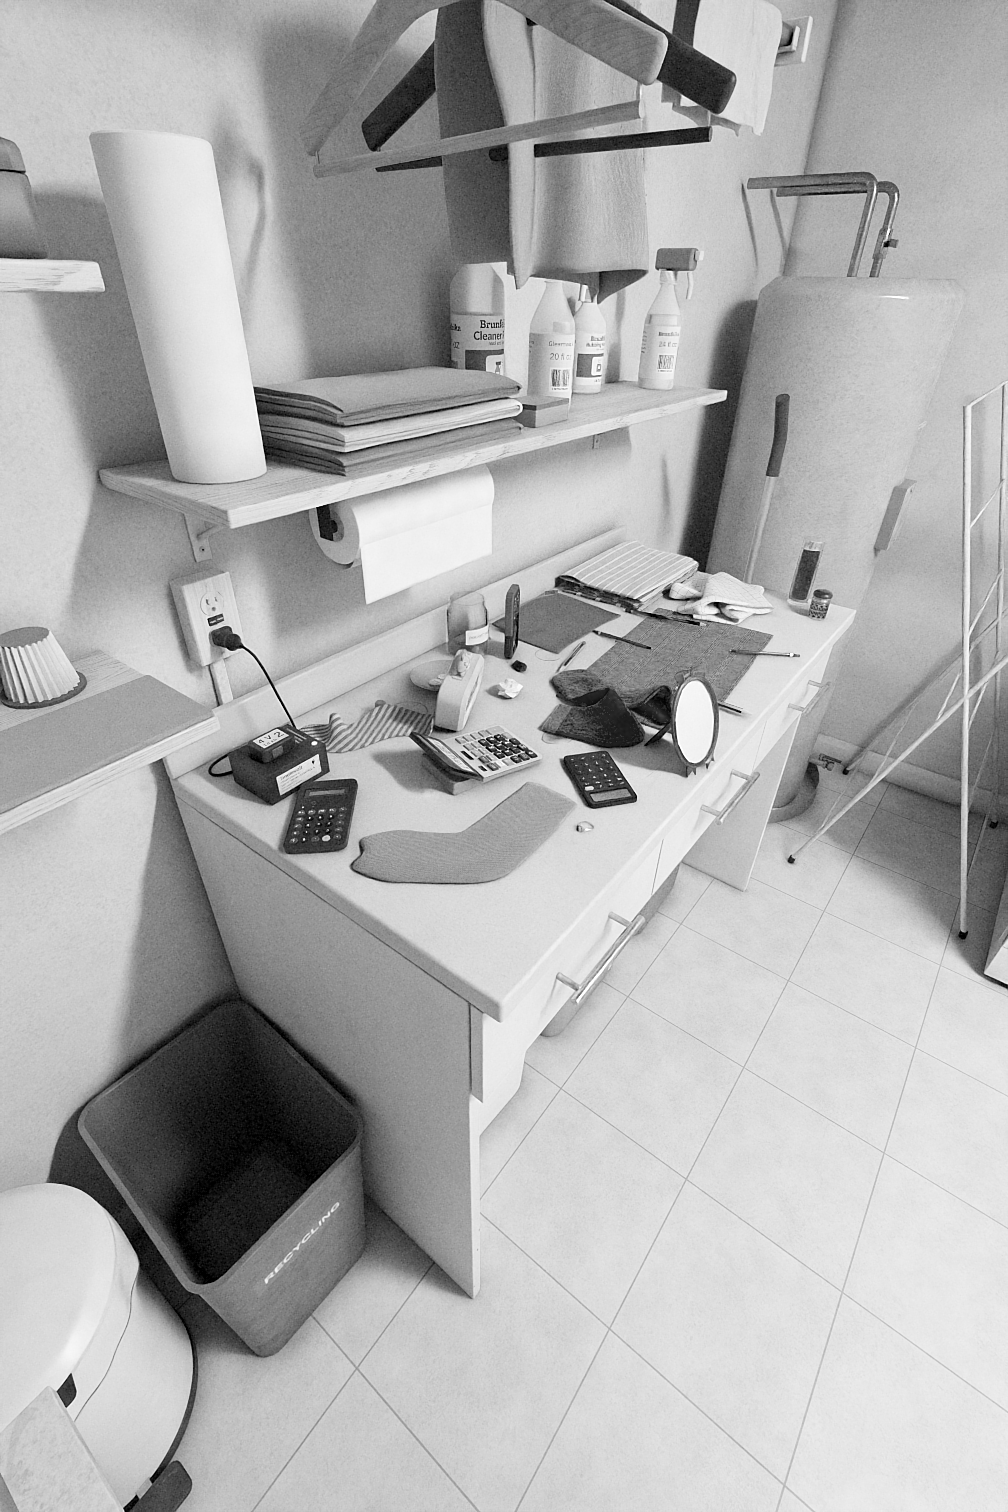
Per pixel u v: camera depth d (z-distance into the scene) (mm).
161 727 690
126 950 1042
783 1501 1017
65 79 632
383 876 803
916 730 2366
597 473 1610
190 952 1147
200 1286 875
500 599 1423
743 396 1811
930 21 1623
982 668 2159
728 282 1776
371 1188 1298
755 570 1909
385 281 975
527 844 850
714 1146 1433
